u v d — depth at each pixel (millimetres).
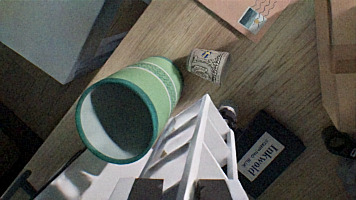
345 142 284
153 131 225
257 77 309
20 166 1383
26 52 406
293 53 296
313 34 288
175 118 165
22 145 1360
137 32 335
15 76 1417
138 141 262
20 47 407
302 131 308
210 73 280
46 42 396
